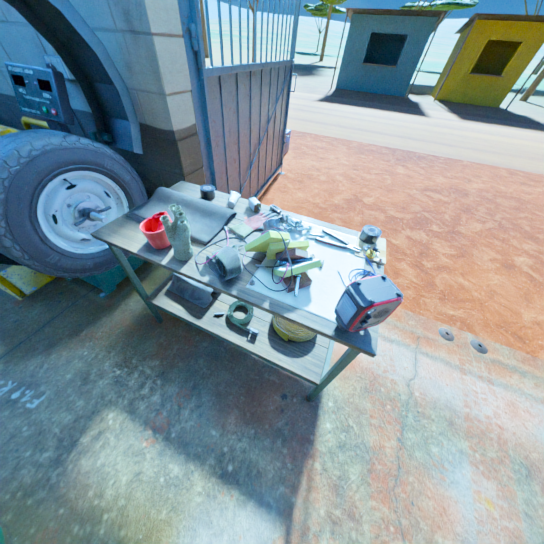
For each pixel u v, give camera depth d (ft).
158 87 3.342
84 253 3.822
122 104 3.526
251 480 3.222
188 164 4.329
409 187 10.706
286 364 3.473
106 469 3.218
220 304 4.192
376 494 3.192
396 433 3.719
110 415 3.673
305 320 2.207
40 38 3.645
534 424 3.925
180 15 3.155
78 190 3.479
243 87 5.352
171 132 3.780
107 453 3.340
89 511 2.928
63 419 3.600
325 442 3.580
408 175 11.766
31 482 3.084
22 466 3.191
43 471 3.167
